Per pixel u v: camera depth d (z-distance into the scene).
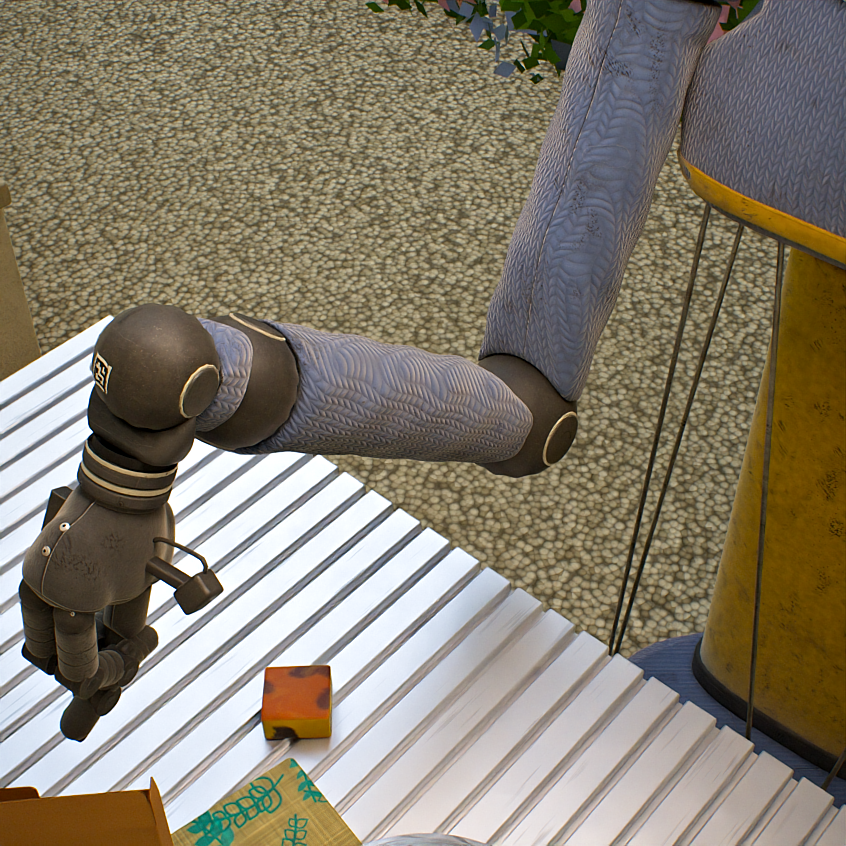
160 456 0.814
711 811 1.171
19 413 1.519
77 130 3.442
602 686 1.251
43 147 3.386
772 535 1.711
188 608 0.836
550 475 2.556
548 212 1.166
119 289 2.970
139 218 3.164
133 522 0.833
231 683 1.254
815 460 1.589
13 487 1.436
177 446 0.814
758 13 1.188
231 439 0.887
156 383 0.786
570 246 1.164
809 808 1.159
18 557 1.370
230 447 0.902
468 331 2.863
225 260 3.045
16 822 0.907
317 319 2.893
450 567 1.355
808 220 1.119
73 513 0.826
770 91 1.088
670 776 1.186
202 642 1.288
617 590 2.355
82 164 3.329
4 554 1.369
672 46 1.107
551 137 1.171
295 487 1.435
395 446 1.041
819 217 1.109
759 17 1.080
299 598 1.327
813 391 1.536
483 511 2.490
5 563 1.361
